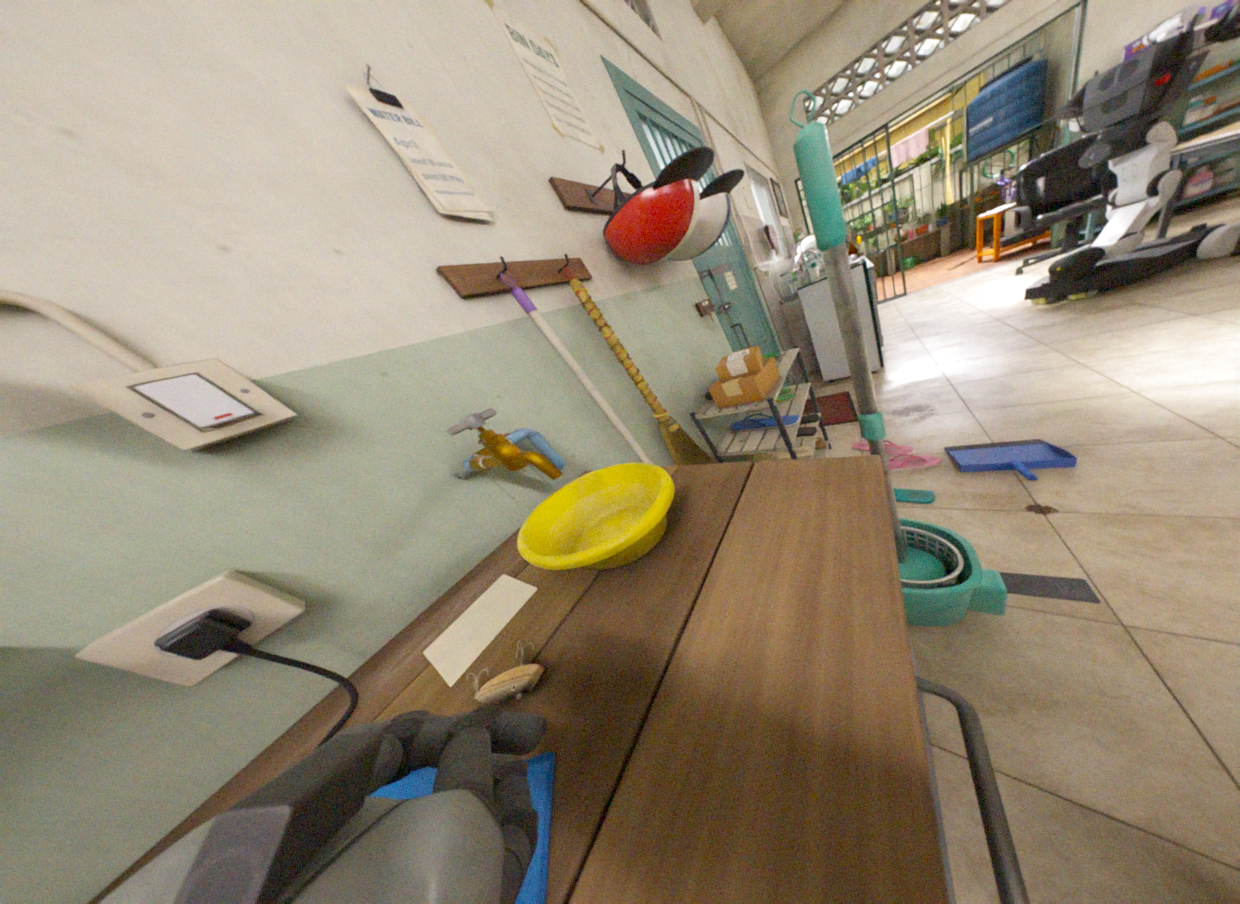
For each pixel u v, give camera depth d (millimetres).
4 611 216
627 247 751
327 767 71
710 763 152
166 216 292
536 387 581
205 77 324
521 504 523
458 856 71
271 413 301
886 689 151
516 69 661
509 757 157
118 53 285
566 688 219
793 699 162
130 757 242
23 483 227
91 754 231
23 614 221
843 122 3004
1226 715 471
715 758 153
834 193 337
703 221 853
